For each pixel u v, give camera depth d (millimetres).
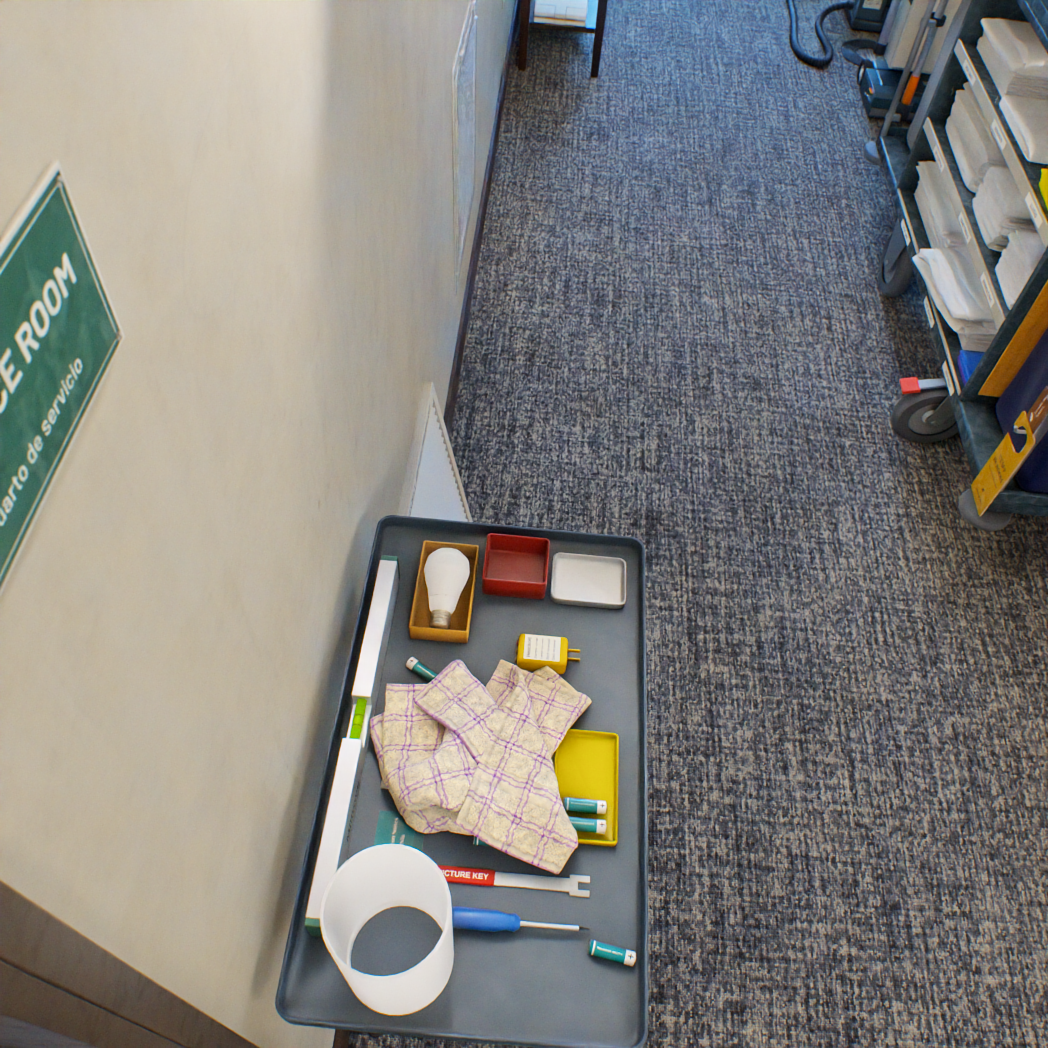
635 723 1110
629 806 1050
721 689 1991
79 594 484
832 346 2675
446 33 1712
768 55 3711
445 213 1959
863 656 2061
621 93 3455
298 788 1050
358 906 911
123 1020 555
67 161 428
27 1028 456
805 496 2331
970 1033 1606
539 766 1030
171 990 675
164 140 534
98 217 465
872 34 3901
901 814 1847
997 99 2133
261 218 729
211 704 716
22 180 392
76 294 442
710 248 2920
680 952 1670
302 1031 1197
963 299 2226
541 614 1194
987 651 2087
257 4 666
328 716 1184
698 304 2755
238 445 722
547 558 1199
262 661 848
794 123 3403
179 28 535
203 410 640
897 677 2034
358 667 1079
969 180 2268
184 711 658
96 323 466
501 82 3251
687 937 1686
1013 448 2022
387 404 1416
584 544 1263
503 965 943
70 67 419
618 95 3445
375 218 1194
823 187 3161
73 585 476
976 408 2145
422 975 787
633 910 982
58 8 403
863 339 2701
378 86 1136
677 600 2121
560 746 1084
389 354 1394
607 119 3339
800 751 1917
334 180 956
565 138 3249
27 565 429
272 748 916
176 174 556
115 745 545
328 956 938
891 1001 1634
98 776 525
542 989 931
